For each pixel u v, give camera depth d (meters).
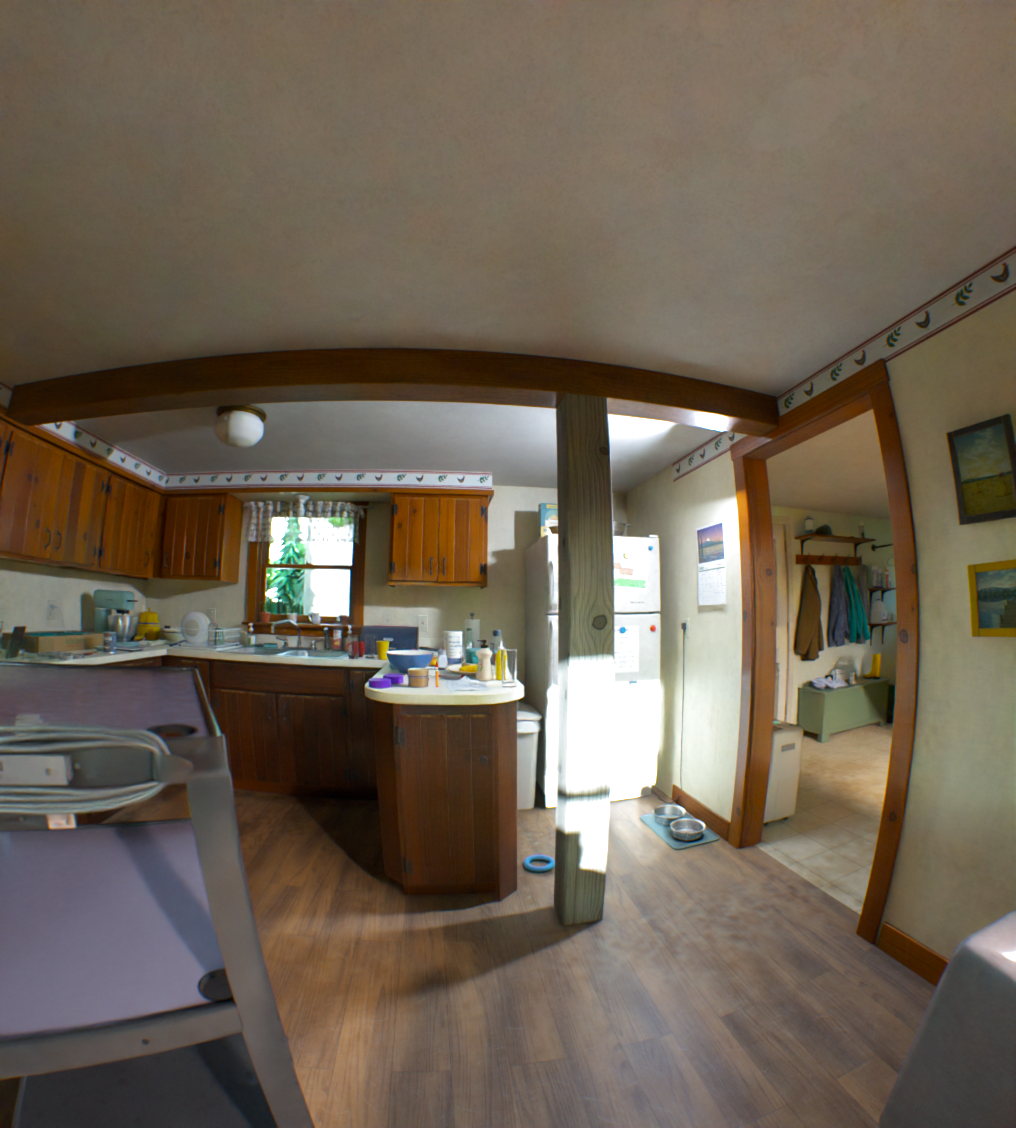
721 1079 0.642
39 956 0.302
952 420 0.947
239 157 0.632
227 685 2.416
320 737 2.489
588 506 1.570
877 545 4.095
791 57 0.423
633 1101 0.621
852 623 3.718
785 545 3.848
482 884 1.644
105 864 0.567
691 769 2.432
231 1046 0.559
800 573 3.852
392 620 3.218
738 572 2.129
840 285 1.009
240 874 0.404
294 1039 0.750
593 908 1.429
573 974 1.128
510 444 2.569
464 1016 0.934
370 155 0.701
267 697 2.456
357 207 0.848
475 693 1.629
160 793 2.107
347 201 0.824
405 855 1.540
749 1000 0.897
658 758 2.862
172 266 0.901
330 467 2.886
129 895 0.509
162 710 0.510
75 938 0.365
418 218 0.910
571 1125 0.569
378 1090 0.640
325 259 1.017
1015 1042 0.188
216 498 2.771
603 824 1.469
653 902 1.520
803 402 1.616
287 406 1.923
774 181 0.715
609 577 1.558
